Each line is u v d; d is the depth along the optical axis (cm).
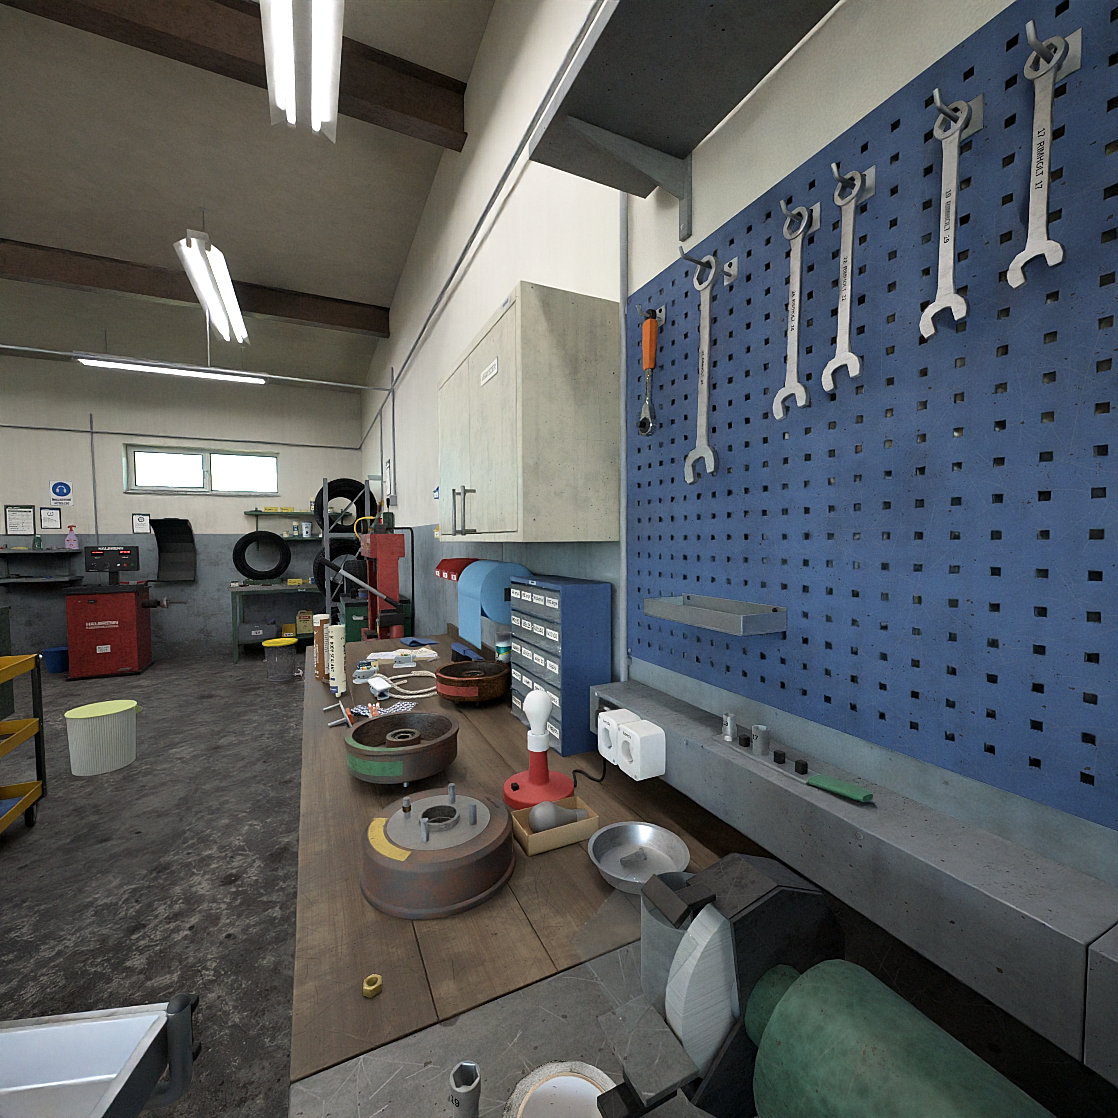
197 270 314.8
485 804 84.4
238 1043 143.5
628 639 116.8
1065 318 48.4
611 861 78.3
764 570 81.3
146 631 573.2
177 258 361.1
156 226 324.3
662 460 104.1
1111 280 47.0
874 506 65.2
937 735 59.3
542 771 99.4
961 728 57.1
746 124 84.9
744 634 74.1
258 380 530.7
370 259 364.1
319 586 500.0
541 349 112.1
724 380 88.0
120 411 588.4
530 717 98.7
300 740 360.9
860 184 62.5
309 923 67.8
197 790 289.4
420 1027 53.3
